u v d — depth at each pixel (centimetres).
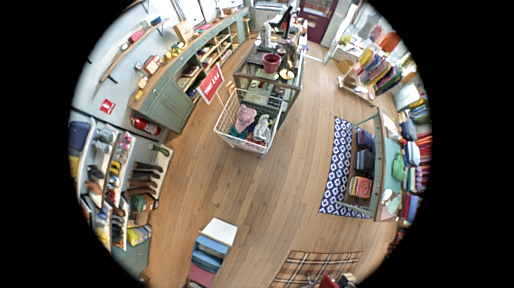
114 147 62.6
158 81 90.7
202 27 121.6
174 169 149.7
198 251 74.2
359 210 75.0
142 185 116.7
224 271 98.5
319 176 135.7
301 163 143.0
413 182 39.5
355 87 163.5
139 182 109.2
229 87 175.3
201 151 155.8
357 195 93.3
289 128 158.6
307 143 150.5
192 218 127.2
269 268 98.5
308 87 180.1
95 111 47.7
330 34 186.8
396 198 49.5
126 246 64.7
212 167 148.3
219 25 129.3
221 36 160.7
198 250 75.6
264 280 90.5
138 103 79.3
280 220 122.5
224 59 200.8
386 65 79.1
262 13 195.0
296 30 97.3
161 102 106.3
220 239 86.7
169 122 130.7
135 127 93.9
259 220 124.4
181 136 165.0
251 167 145.8
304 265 94.4
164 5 55.5
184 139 163.1
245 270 98.9
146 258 88.2
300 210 124.4
